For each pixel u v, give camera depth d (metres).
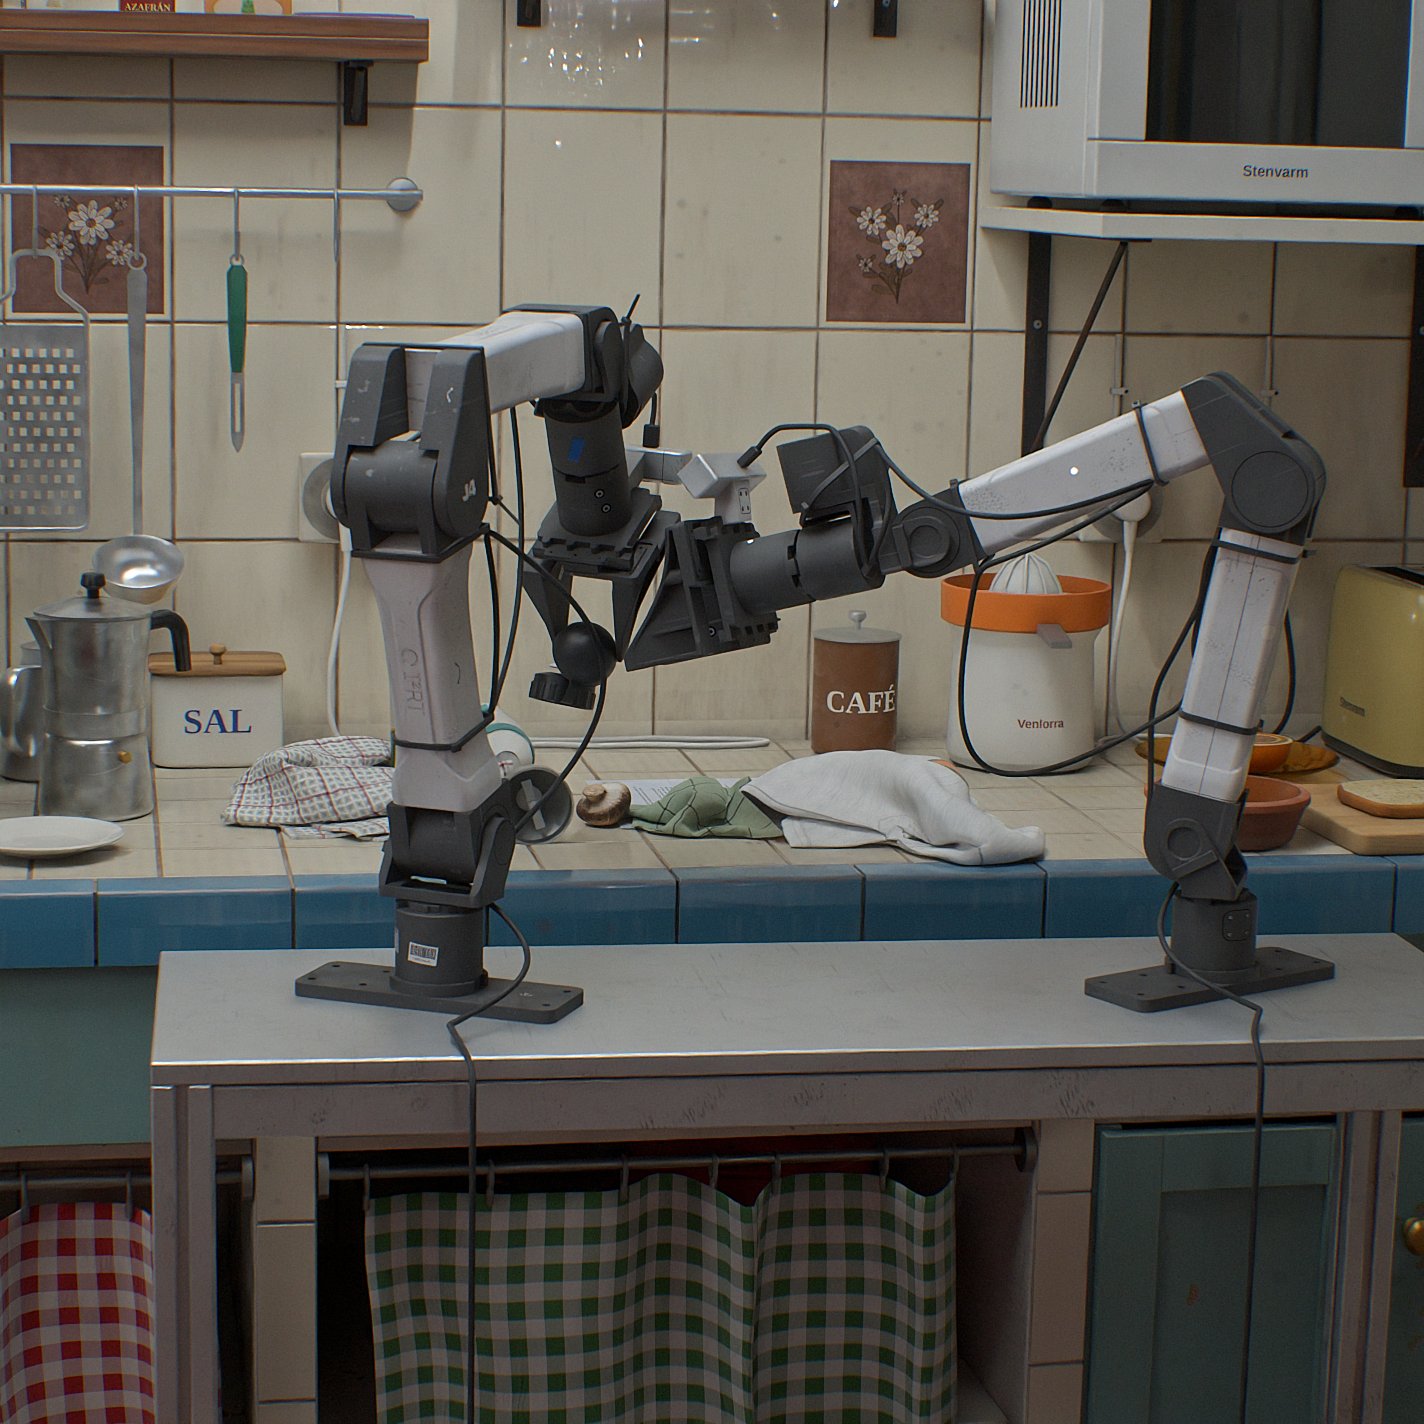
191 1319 2.127
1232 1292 2.677
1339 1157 2.543
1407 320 3.165
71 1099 2.455
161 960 2.358
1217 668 2.292
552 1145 2.867
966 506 2.314
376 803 2.636
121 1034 2.454
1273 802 2.632
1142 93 2.700
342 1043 2.149
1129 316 3.111
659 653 2.415
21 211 2.900
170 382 2.951
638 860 2.568
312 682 3.024
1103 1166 2.631
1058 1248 2.642
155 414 2.953
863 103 3.027
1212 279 3.120
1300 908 2.602
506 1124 2.138
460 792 2.216
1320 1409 2.587
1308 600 3.197
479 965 2.255
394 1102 2.124
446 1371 2.595
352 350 2.978
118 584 2.866
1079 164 2.746
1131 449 2.283
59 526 2.889
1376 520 3.196
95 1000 2.446
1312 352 3.153
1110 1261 2.642
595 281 3.008
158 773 2.879
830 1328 2.662
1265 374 3.140
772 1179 2.604
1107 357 3.115
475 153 2.967
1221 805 2.298
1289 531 2.253
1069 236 2.946
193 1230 2.116
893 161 3.042
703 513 3.066
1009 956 2.428
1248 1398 2.697
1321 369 3.158
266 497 2.986
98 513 2.959
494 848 2.238
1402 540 3.207
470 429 2.141
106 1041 2.453
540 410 2.401
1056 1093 2.192
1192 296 3.120
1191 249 3.111
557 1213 2.570
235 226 2.885
